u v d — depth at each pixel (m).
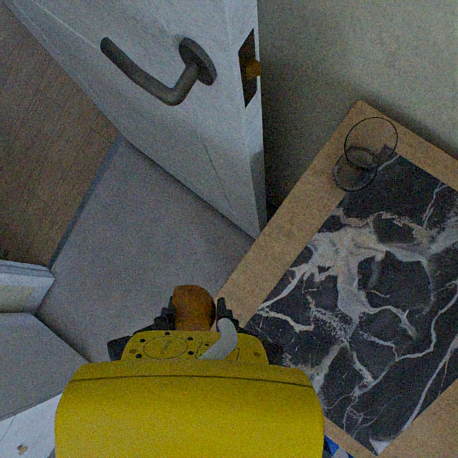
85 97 1.426
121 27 0.407
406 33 0.347
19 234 1.598
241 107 0.373
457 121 0.403
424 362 0.468
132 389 0.065
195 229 1.382
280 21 0.445
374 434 0.497
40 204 1.548
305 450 0.066
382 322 0.474
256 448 0.065
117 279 1.500
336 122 0.564
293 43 0.466
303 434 0.065
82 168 1.472
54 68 1.444
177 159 0.960
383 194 0.453
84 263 1.531
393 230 0.456
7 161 1.562
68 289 1.570
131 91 0.648
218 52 0.304
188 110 0.521
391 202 0.452
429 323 0.460
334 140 0.460
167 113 0.606
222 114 0.426
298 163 0.814
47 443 1.459
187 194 1.371
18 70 1.487
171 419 0.063
